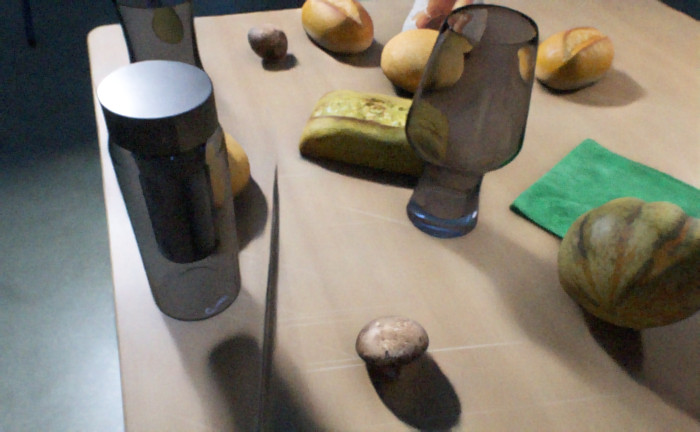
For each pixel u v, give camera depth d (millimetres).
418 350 363
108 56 670
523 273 457
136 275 436
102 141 554
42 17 2077
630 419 372
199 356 388
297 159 550
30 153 1526
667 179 536
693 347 415
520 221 501
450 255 467
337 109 548
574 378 391
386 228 486
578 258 395
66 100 1713
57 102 1703
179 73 317
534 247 479
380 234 481
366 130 527
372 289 437
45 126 1615
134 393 367
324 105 563
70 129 1611
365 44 694
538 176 548
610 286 378
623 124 618
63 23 2055
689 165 570
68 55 1900
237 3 2259
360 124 530
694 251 366
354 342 401
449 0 733
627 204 398
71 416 1013
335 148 538
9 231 1322
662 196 523
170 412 359
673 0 2441
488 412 369
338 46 691
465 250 472
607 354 406
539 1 842
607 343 413
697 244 368
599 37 663
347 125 531
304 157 553
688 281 367
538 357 401
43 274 1236
